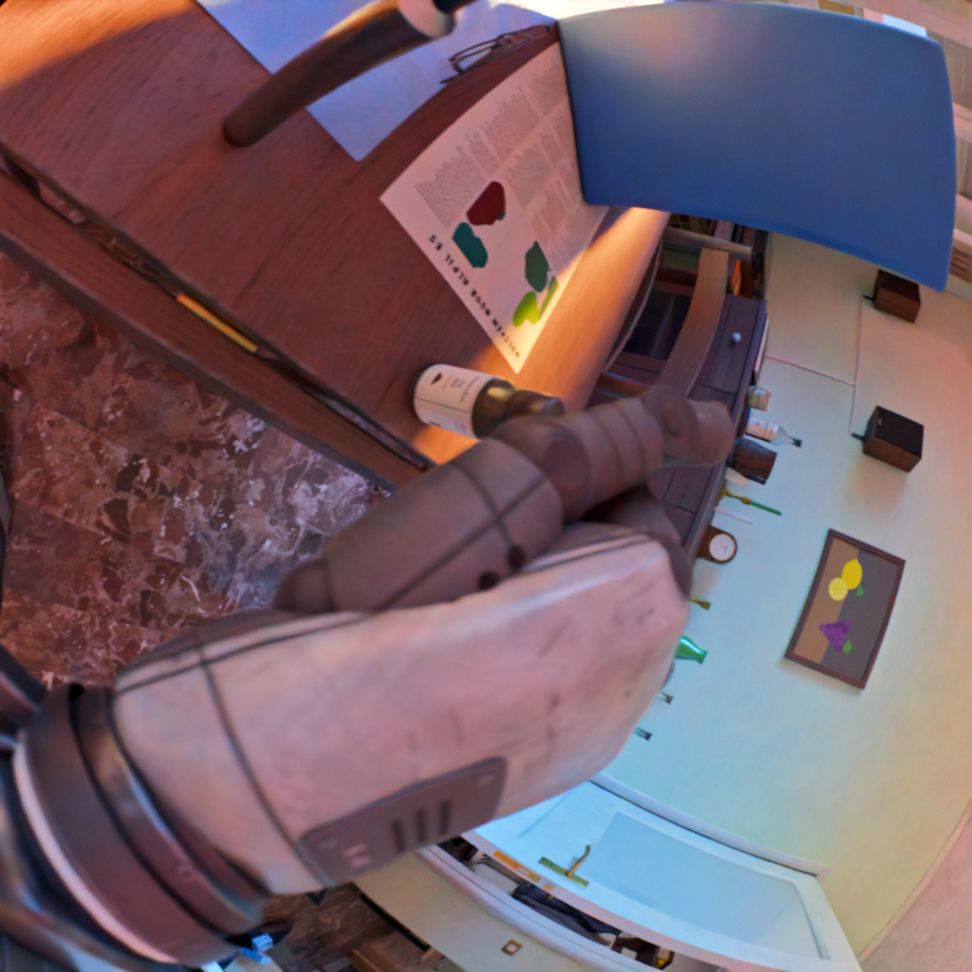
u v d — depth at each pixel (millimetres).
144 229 129
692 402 122
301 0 108
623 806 1375
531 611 72
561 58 273
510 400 259
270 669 56
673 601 85
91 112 73
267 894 54
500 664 66
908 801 821
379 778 56
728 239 1628
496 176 286
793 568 1488
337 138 182
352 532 79
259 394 244
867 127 151
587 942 1245
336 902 2014
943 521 1165
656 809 1367
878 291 1448
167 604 853
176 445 787
